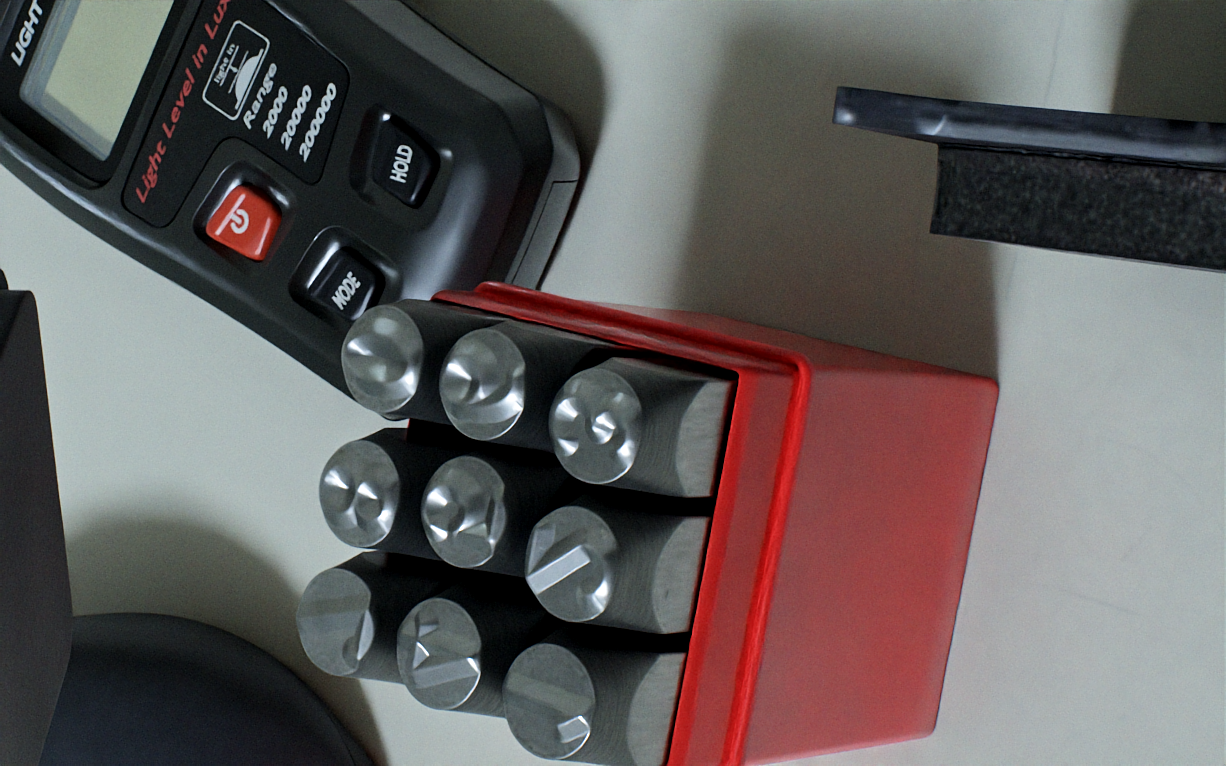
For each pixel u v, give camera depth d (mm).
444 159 388
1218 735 329
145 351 463
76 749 411
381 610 320
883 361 346
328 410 433
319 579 326
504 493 307
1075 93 348
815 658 328
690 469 303
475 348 311
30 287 485
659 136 393
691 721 309
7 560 154
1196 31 338
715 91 387
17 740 158
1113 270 343
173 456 457
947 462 345
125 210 426
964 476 349
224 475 448
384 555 335
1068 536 345
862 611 335
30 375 158
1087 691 341
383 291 394
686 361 322
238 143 411
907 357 362
